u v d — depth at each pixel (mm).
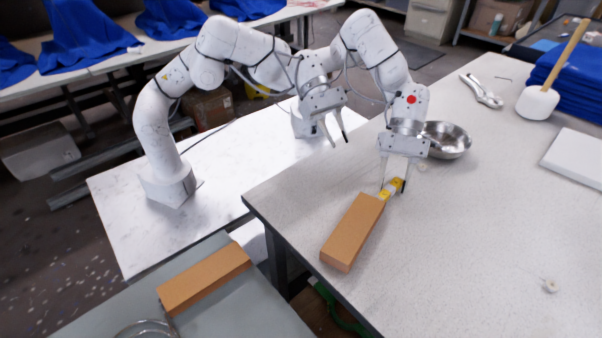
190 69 703
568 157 815
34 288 1494
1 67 1462
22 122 2114
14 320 1385
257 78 768
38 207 1869
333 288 582
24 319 1388
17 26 1844
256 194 755
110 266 1577
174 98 851
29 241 1691
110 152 1962
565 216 698
